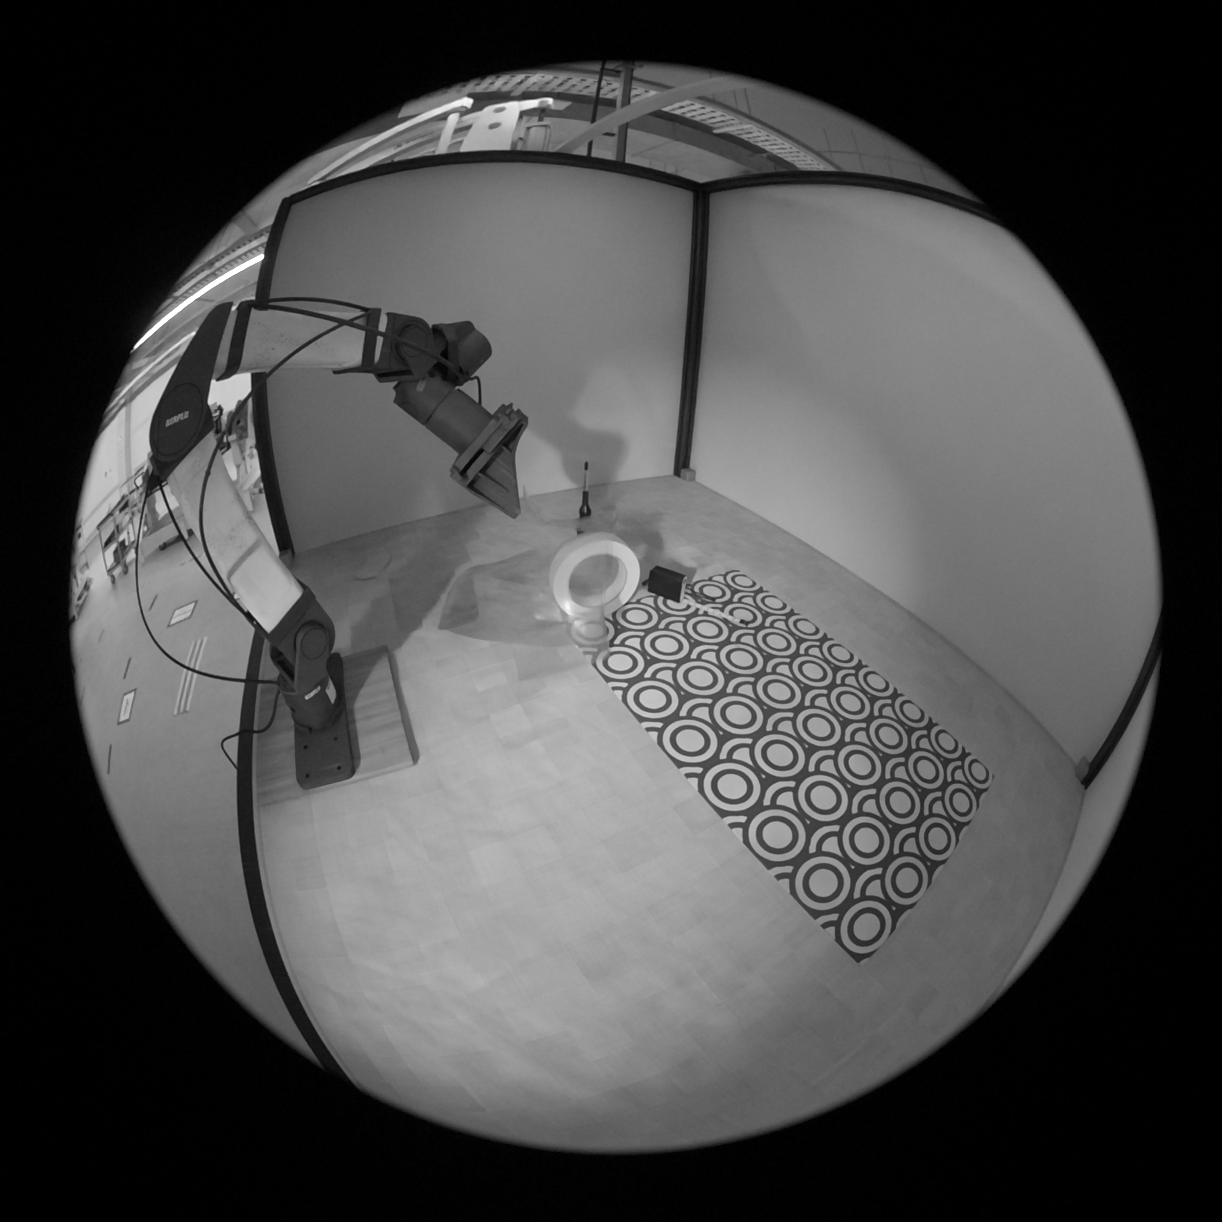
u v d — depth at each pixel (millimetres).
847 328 594
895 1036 133
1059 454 319
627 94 727
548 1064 168
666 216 708
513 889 305
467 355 416
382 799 358
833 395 684
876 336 550
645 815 375
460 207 518
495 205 548
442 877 304
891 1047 120
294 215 308
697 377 979
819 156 1327
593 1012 217
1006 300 271
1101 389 156
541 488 980
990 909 218
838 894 292
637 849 346
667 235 743
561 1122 103
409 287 586
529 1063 166
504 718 461
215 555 242
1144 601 172
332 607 601
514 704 479
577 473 1005
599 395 921
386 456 758
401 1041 154
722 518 922
